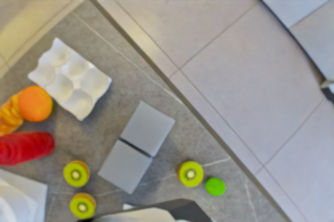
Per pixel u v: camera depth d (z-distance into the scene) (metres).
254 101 1.475
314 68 1.518
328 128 1.503
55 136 0.506
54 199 0.498
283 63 1.502
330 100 1.485
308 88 1.506
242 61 1.484
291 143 1.478
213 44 1.477
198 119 0.534
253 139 1.462
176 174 0.519
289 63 1.506
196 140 0.525
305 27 1.269
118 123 0.517
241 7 1.504
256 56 1.492
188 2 1.482
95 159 0.510
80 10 0.524
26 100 0.434
